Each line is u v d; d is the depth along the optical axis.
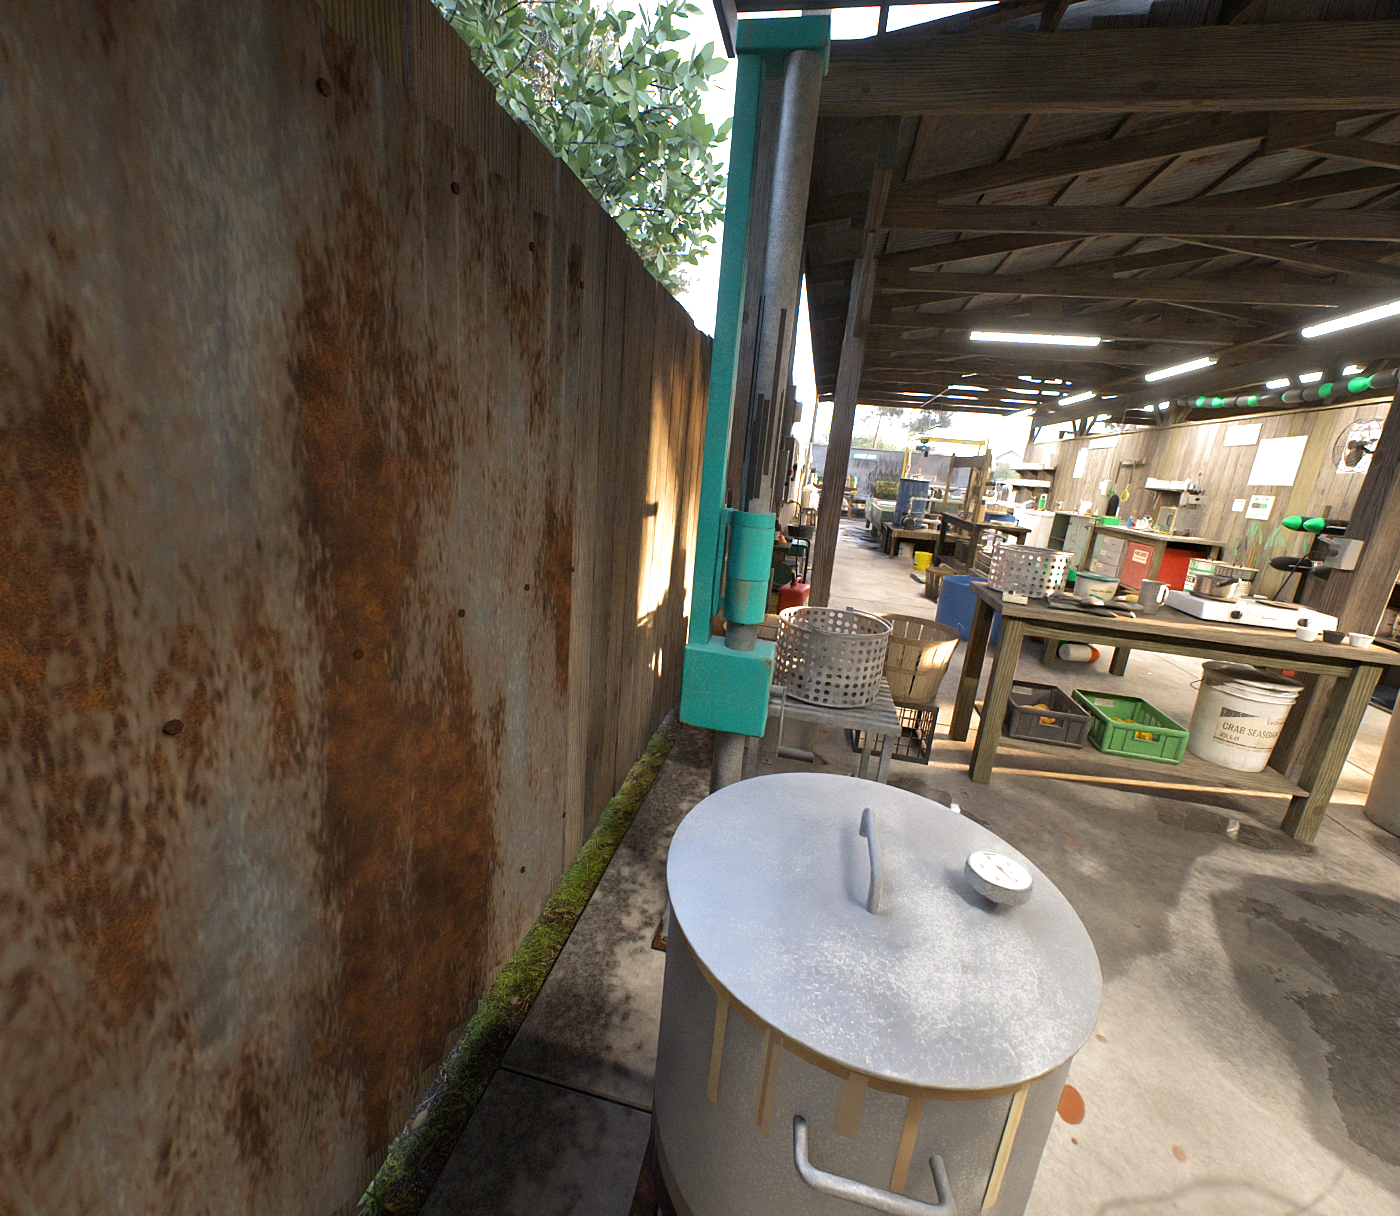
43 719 0.439
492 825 1.181
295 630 0.647
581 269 1.210
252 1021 0.672
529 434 1.122
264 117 0.538
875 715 1.982
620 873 1.767
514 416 1.055
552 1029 1.276
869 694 2.001
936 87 2.373
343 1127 0.836
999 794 2.421
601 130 5.386
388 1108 0.942
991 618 2.725
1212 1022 1.444
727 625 1.385
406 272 0.745
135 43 0.445
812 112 1.115
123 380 0.458
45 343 0.421
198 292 0.503
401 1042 0.962
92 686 0.476
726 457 1.302
